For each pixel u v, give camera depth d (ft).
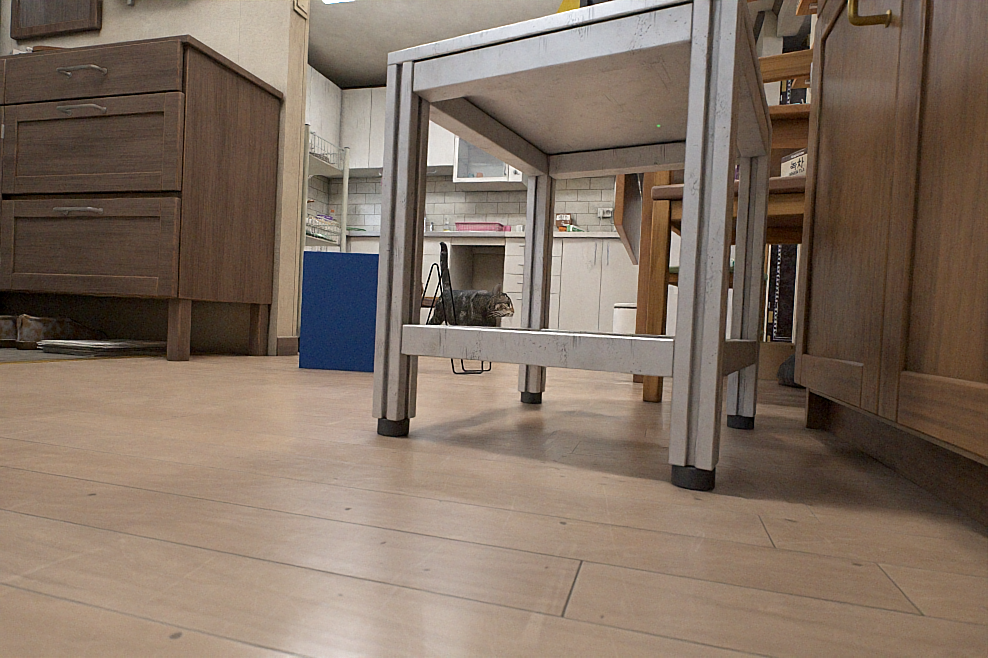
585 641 0.886
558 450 2.229
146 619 0.887
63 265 5.359
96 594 0.956
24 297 7.293
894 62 1.914
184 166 5.027
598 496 1.649
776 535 1.398
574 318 14.249
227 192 5.530
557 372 5.915
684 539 1.341
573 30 1.959
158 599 0.950
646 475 1.912
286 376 4.334
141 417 2.480
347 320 4.987
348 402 3.193
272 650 0.822
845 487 1.882
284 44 6.193
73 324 5.855
